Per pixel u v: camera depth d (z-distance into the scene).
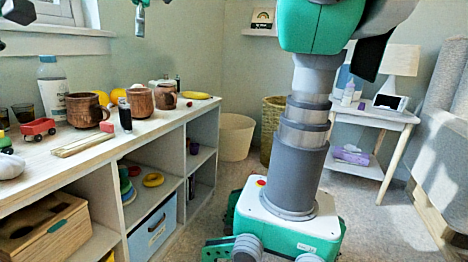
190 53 1.460
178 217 1.031
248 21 1.753
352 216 1.256
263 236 0.670
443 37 1.335
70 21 0.823
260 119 1.977
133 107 0.713
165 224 0.912
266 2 1.658
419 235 1.155
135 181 0.890
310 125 0.565
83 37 0.784
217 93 1.999
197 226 1.113
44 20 0.748
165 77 1.025
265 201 0.712
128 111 0.605
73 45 0.758
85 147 0.529
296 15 0.386
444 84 1.264
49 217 0.529
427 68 1.410
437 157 1.064
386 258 1.011
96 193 0.629
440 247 1.064
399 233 1.159
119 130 0.649
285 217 0.651
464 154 0.893
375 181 1.620
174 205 0.947
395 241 1.107
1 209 0.358
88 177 0.619
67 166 0.455
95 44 0.830
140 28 0.649
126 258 0.689
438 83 1.280
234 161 1.750
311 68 0.534
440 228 1.040
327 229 0.627
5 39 0.595
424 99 1.466
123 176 0.850
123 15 0.931
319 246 0.617
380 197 1.332
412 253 1.046
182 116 0.813
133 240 0.739
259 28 1.684
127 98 0.716
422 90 1.456
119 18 0.917
